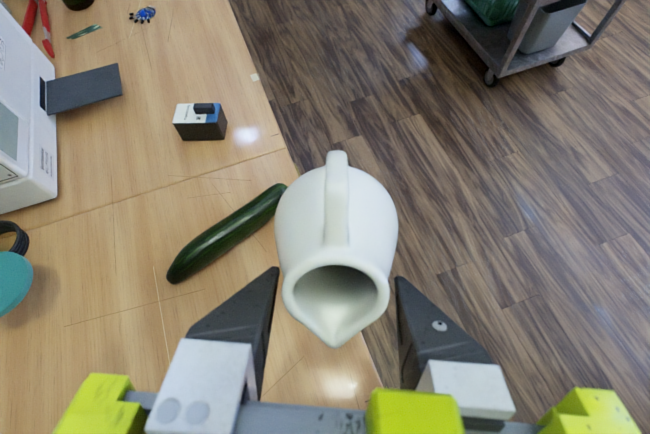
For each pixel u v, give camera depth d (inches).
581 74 69.22
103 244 19.68
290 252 5.95
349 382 16.03
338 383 16.03
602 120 63.94
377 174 60.74
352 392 15.84
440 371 4.39
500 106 66.45
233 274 18.58
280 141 22.43
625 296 49.83
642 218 55.04
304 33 78.28
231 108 23.89
